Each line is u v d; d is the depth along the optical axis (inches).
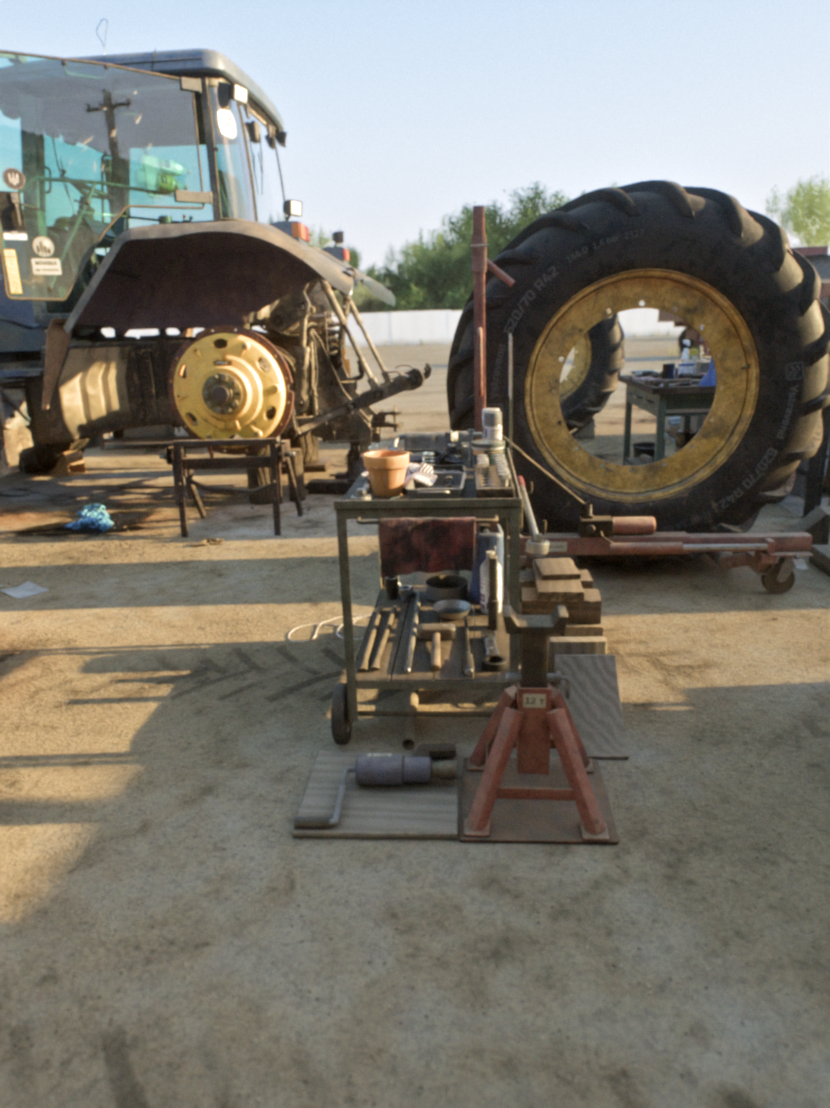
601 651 105.60
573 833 78.92
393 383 226.58
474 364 137.56
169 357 223.64
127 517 223.44
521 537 145.97
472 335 143.82
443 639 105.38
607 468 152.04
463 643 104.30
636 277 140.99
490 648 100.22
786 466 145.85
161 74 189.70
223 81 198.39
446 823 80.42
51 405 217.67
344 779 85.83
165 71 193.26
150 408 228.39
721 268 136.19
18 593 159.87
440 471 98.93
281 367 198.58
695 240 134.75
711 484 148.06
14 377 225.48
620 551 142.86
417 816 81.72
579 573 122.52
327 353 237.89
